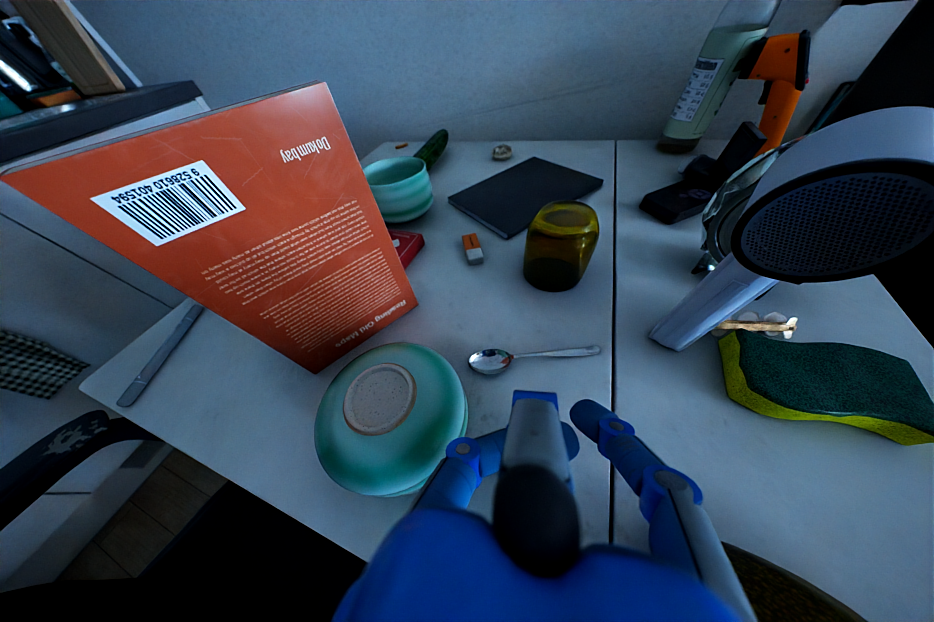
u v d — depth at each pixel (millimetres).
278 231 168
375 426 152
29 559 731
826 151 110
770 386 185
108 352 751
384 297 267
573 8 430
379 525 185
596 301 283
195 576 371
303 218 173
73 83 829
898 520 156
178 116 778
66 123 601
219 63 709
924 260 394
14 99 798
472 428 218
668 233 336
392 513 189
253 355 297
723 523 164
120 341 768
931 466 169
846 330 230
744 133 314
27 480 272
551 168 465
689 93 402
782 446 184
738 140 322
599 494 180
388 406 163
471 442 120
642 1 402
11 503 267
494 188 446
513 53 498
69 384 698
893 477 168
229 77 732
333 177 170
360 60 592
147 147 115
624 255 321
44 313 639
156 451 947
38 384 632
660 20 411
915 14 378
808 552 152
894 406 170
